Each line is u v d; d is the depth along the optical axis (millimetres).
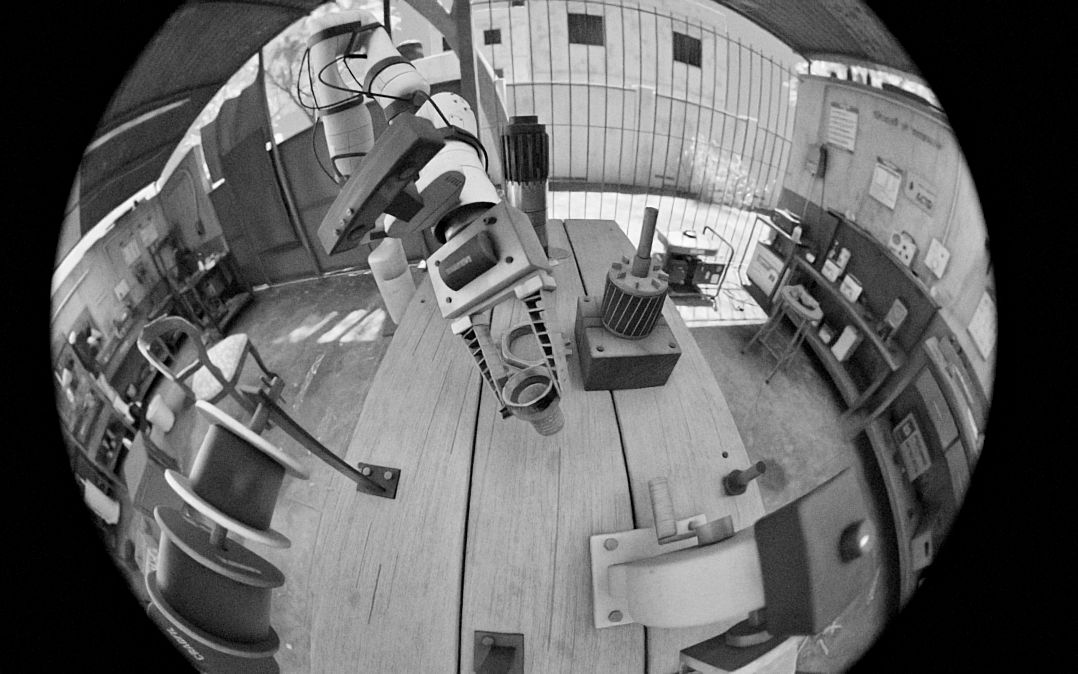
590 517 252
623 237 773
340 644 107
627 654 120
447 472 299
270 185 1481
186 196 1250
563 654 131
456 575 205
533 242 225
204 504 50
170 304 1464
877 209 604
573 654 130
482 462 310
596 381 365
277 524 697
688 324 1597
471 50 1106
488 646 139
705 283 1722
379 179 135
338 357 1515
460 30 990
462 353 449
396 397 385
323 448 184
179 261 1103
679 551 142
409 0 1199
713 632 111
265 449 100
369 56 212
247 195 1477
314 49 178
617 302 321
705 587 70
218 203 1530
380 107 1356
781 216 1435
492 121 2586
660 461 292
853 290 822
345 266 2259
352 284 2188
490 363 240
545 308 208
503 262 211
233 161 1202
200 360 664
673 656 103
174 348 1537
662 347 333
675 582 83
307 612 424
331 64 202
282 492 827
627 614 152
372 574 192
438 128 228
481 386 409
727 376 1262
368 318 1798
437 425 350
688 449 297
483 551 227
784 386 1141
